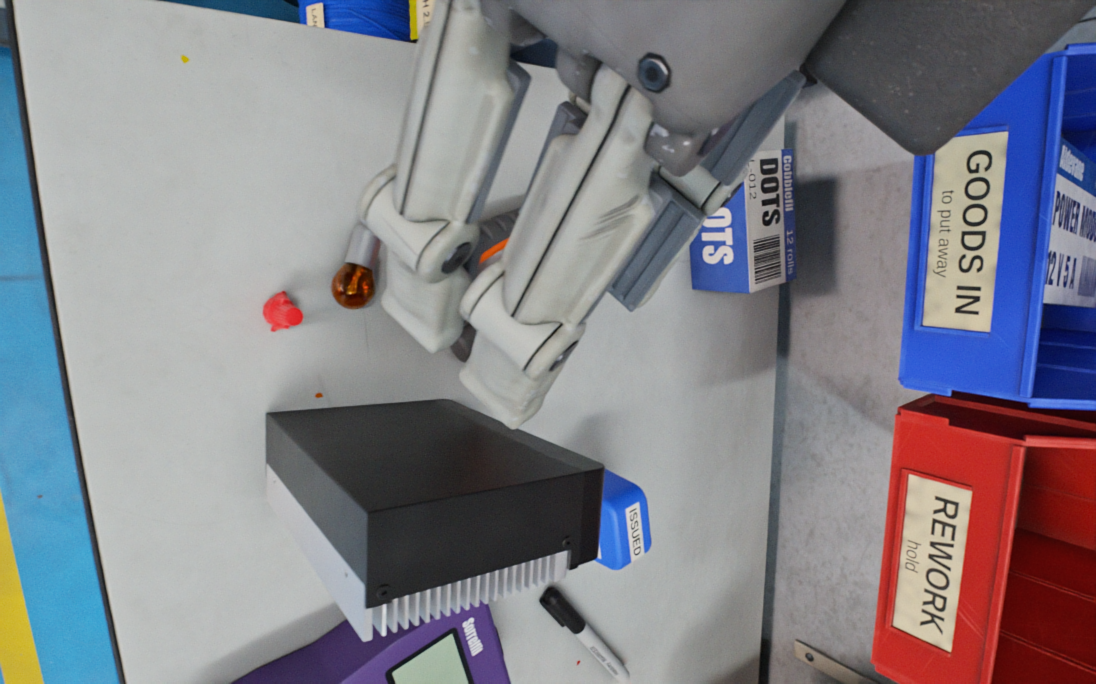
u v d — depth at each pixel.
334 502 0.220
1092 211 0.320
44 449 0.942
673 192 0.158
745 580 0.617
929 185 0.270
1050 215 0.235
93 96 0.250
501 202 0.383
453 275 0.134
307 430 0.283
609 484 0.400
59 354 0.255
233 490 0.306
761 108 0.127
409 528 0.203
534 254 0.101
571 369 0.436
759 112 0.128
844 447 0.584
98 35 0.248
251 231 0.296
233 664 0.316
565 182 0.089
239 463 0.306
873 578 0.575
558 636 0.462
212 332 0.291
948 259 0.268
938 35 0.066
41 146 0.242
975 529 0.273
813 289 0.590
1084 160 0.298
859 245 0.548
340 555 0.217
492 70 0.093
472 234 0.122
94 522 0.271
